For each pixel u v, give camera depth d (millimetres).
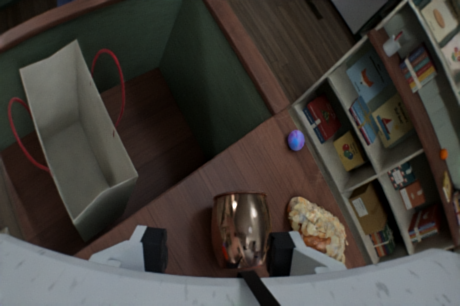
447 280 59
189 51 710
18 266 59
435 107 1316
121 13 535
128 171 452
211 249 409
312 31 2568
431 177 1460
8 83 408
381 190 1769
